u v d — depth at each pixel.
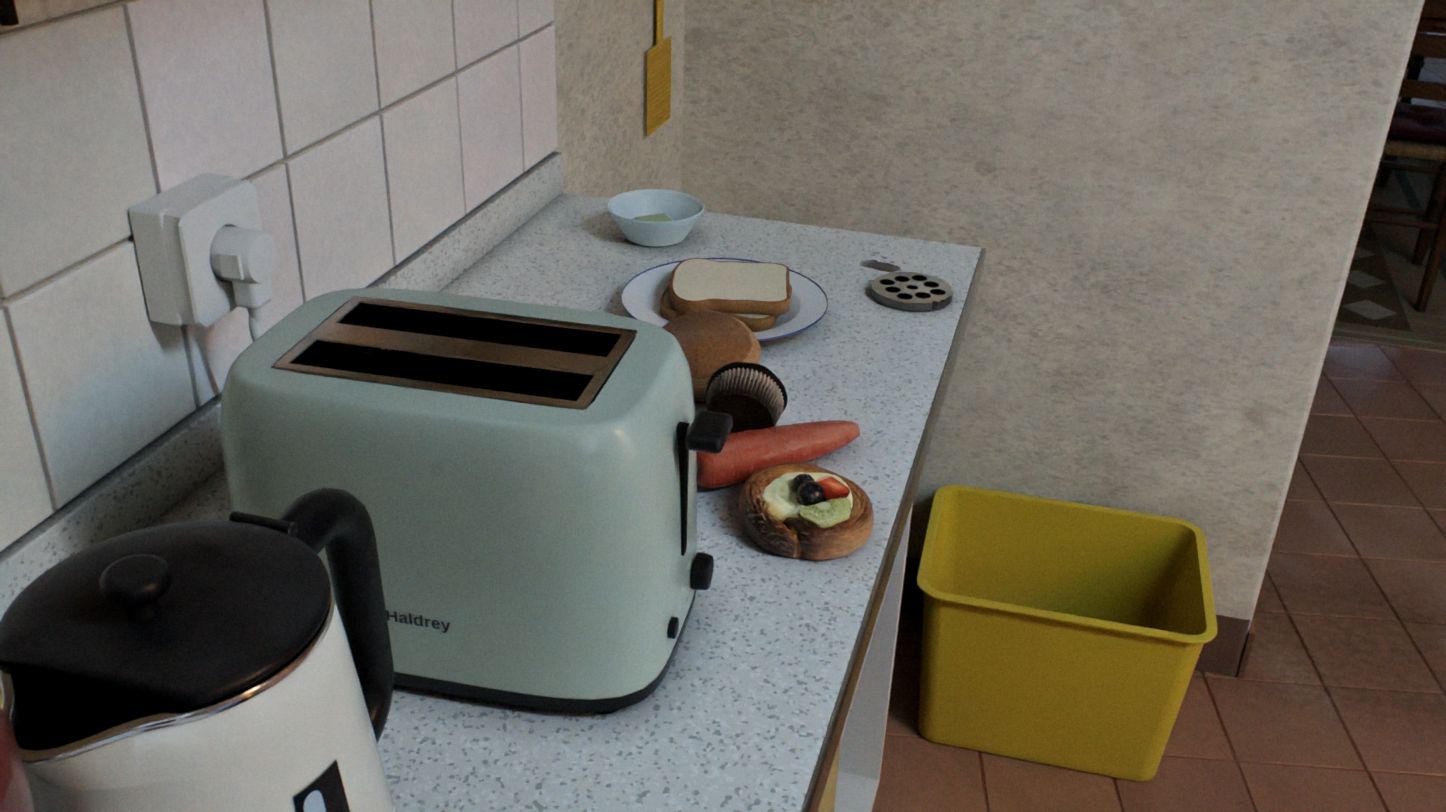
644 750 0.741
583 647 0.735
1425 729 2.115
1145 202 1.898
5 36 0.742
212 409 0.972
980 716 1.994
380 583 0.635
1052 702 1.945
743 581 0.887
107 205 0.838
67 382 0.829
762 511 0.917
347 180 1.109
